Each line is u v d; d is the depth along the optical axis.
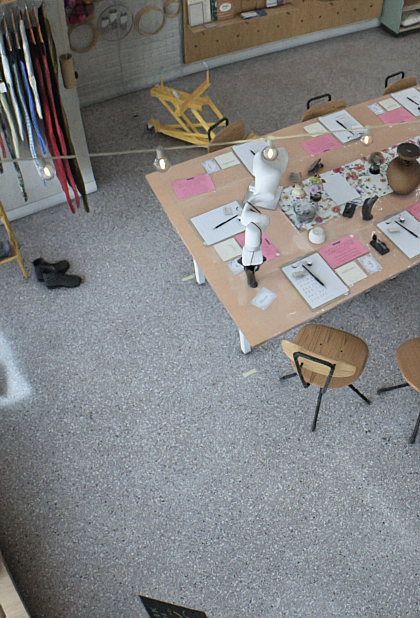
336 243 3.304
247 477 2.792
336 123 4.173
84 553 2.170
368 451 3.067
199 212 3.285
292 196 3.534
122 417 2.878
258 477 2.807
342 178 3.732
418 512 2.809
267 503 2.695
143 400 3.003
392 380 3.481
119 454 2.693
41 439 2.601
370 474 2.953
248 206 2.819
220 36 5.615
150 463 2.707
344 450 3.046
